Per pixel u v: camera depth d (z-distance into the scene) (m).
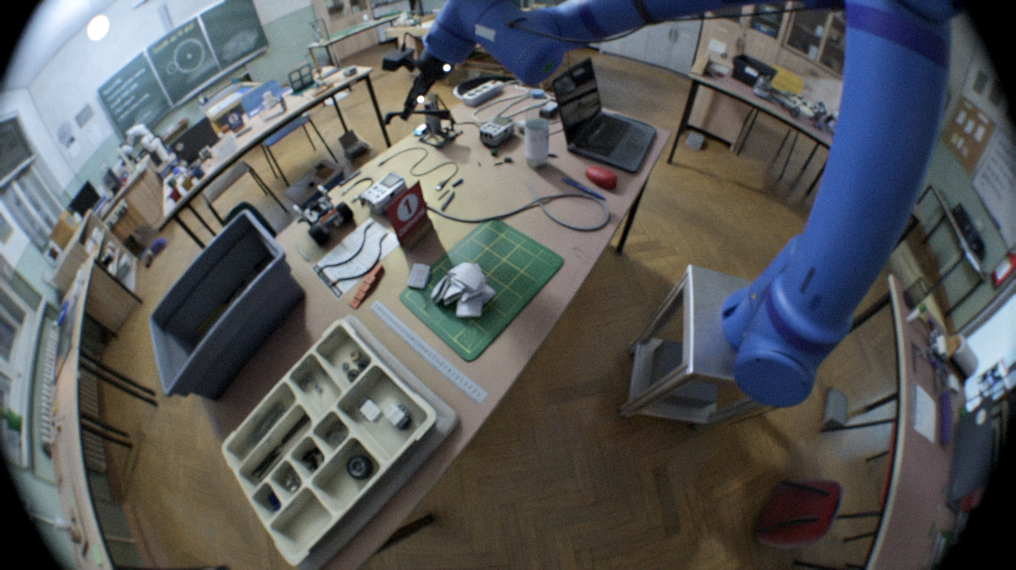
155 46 1.794
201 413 1.080
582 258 0.656
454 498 0.938
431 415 0.436
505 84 1.245
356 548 0.338
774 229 1.589
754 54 2.307
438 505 0.922
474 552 0.810
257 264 0.702
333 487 0.390
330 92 1.546
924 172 0.091
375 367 0.494
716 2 0.260
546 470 0.987
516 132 0.981
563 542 0.815
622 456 0.987
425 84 0.536
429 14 2.928
